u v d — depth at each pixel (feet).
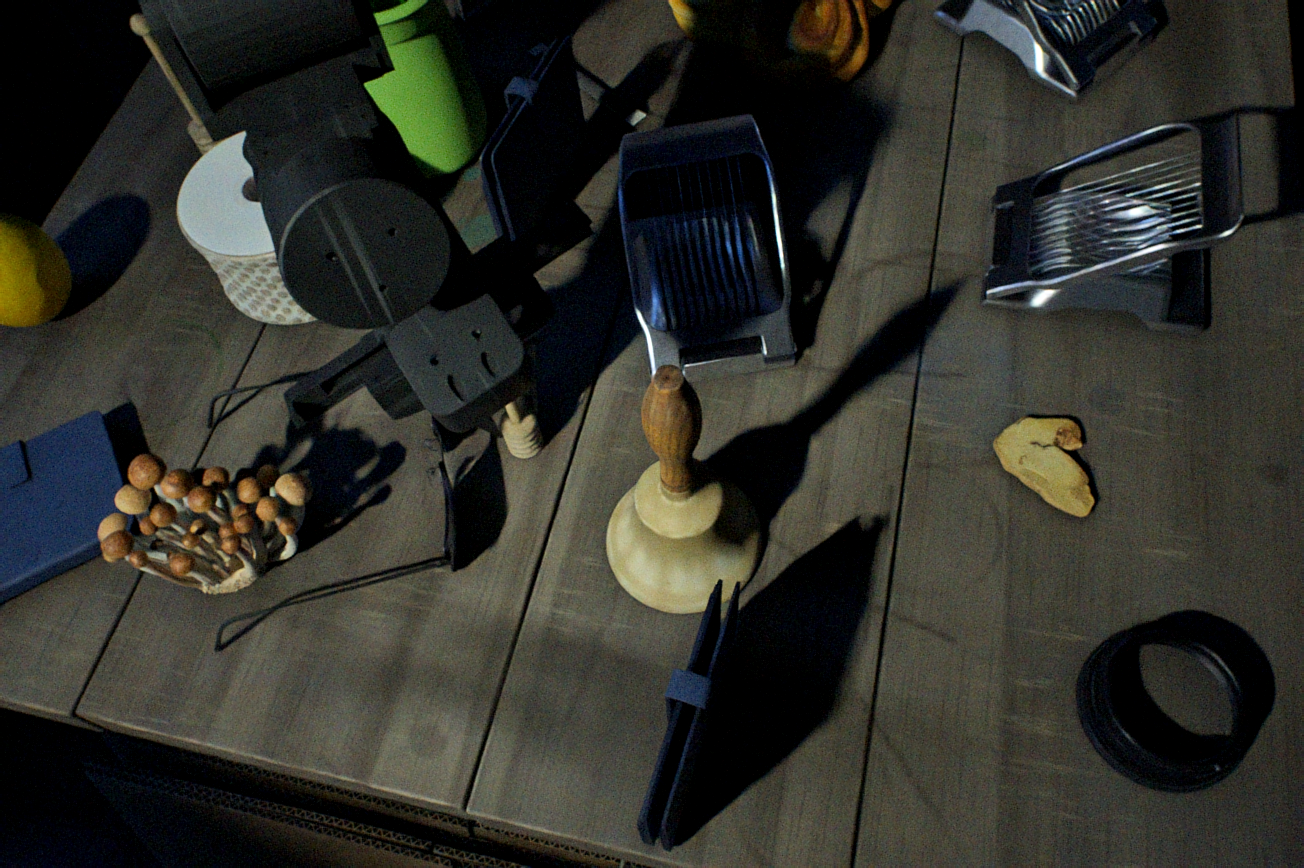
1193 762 1.478
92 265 2.211
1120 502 1.762
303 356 2.048
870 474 1.825
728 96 2.308
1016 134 2.186
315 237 1.175
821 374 1.934
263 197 1.263
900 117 2.236
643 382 1.956
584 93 2.348
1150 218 1.960
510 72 2.401
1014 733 1.590
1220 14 2.311
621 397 1.944
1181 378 1.869
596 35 2.440
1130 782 1.543
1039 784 1.551
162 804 2.592
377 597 1.783
